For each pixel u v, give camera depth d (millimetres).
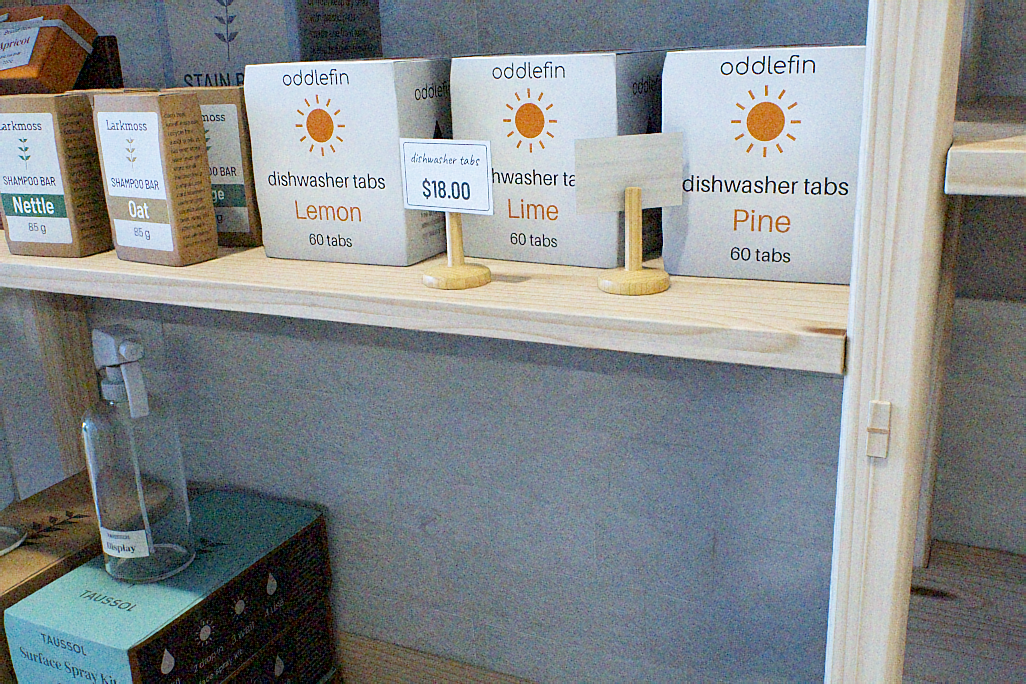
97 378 1112
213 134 651
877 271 413
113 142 614
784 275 521
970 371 705
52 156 635
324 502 1015
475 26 795
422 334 903
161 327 1046
